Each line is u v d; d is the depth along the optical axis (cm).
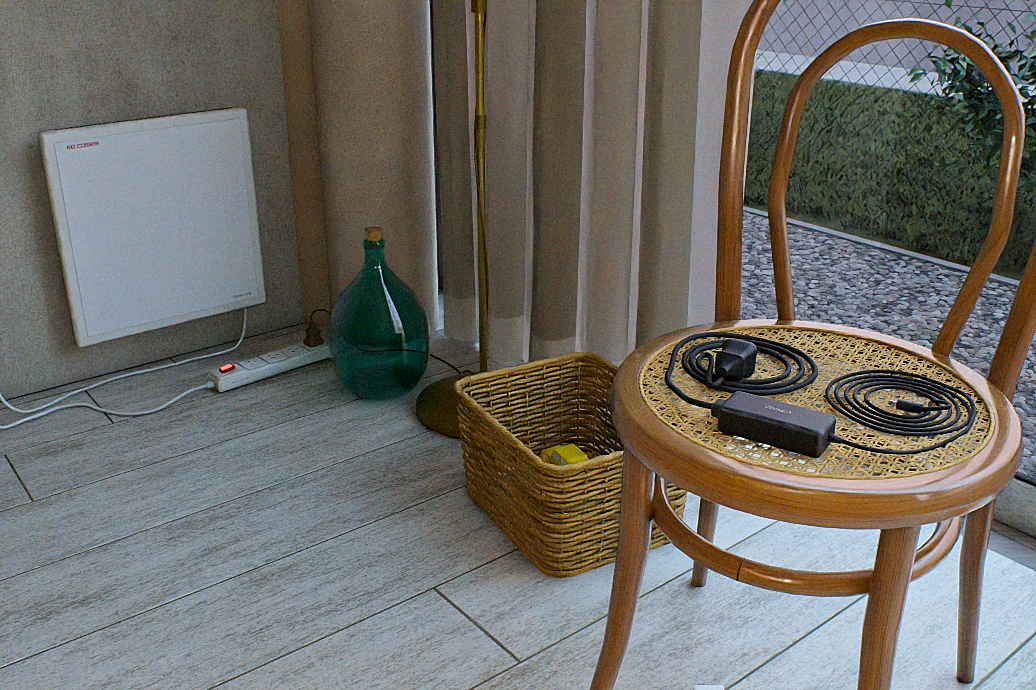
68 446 183.1
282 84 217.5
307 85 216.4
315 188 225.6
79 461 178.0
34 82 185.6
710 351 109.8
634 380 101.7
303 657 130.4
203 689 124.6
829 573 90.2
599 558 148.2
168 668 128.1
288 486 170.4
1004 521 157.9
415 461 178.5
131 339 214.0
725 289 118.8
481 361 192.6
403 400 201.4
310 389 206.0
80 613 138.2
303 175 225.0
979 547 113.4
